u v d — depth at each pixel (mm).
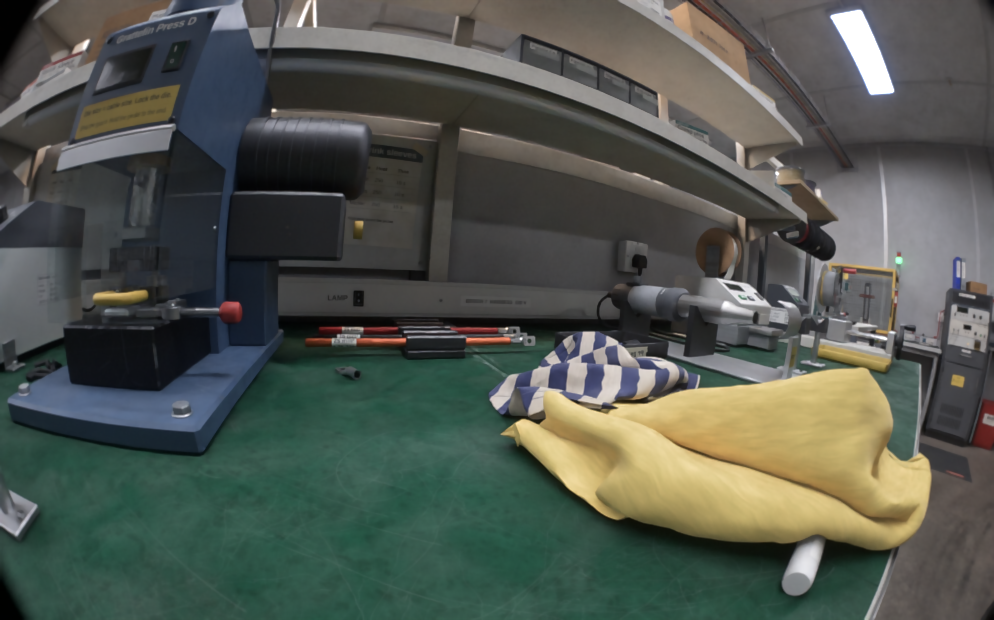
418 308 682
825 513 100
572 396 270
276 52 324
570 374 326
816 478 116
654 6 597
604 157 813
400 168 672
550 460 196
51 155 233
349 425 241
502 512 163
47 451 68
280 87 436
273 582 90
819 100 2124
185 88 146
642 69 792
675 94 890
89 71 140
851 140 2508
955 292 1371
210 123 206
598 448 197
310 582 97
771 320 894
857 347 638
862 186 2585
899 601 426
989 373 1115
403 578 111
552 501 175
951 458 1098
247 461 165
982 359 1053
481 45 2500
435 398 318
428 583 111
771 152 1050
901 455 170
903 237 2184
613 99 542
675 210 1062
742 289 767
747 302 715
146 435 132
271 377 313
